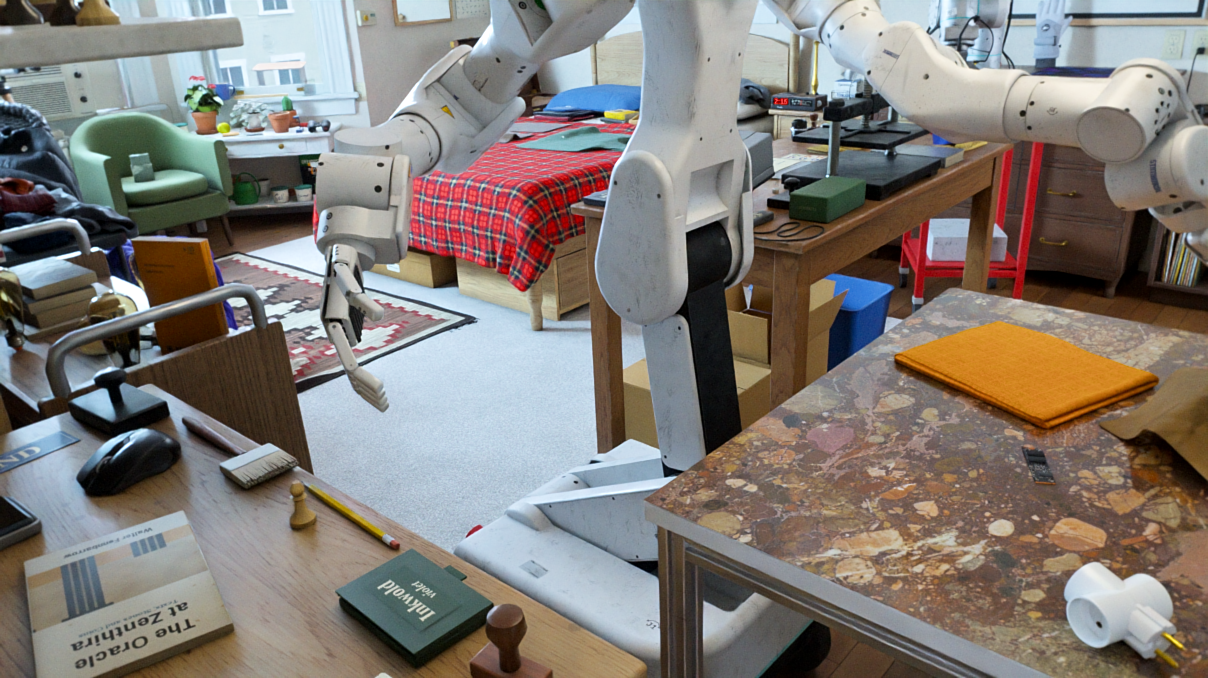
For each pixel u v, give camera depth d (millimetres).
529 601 734
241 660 686
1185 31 3574
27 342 1480
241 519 868
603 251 1350
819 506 959
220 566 799
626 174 1271
